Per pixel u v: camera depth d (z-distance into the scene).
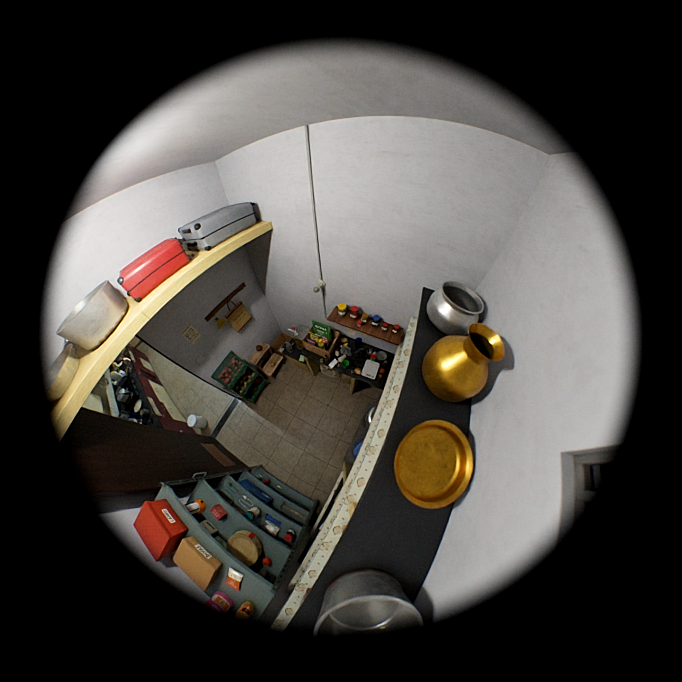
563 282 0.249
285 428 2.181
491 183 0.435
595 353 0.139
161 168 0.431
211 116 0.220
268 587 0.278
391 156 0.557
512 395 0.385
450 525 0.316
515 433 0.308
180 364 1.293
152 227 0.667
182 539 0.313
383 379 1.768
